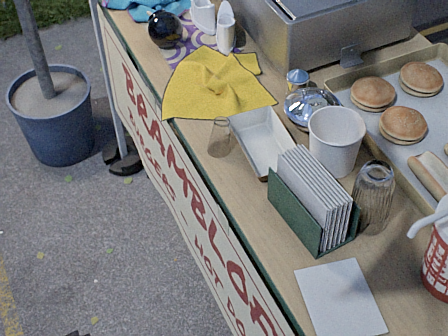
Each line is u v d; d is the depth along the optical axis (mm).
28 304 1986
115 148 2366
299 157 1147
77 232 2175
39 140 2259
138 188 2307
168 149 1534
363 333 1045
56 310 1970
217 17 1573
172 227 2182
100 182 2330
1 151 2450
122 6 1709
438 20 2983
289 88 1427
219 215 1280
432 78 1428
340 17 1425
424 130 1331
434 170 1270
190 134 1380
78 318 1949
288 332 1104
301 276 1122
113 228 2184
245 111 1424
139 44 1607
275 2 1476
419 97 1442
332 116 1291
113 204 2258
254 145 1351
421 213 1219
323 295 1095
